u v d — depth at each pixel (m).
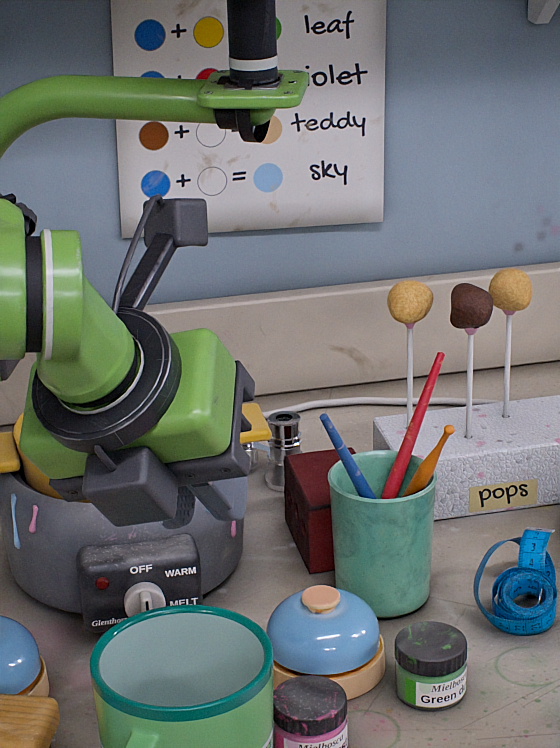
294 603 0.922
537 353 1.321
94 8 1.148
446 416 1.127
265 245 1.252
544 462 1.088
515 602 0.994
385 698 0.906
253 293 1.266
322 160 1.227
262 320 1.256
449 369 1.310
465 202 1.273
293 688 0.859
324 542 1.024
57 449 0.706
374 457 0.996
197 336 0.704
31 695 0.897
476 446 1.083
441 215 1.273
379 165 1.237
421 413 0.980
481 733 0.874
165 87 0.923
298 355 1.275
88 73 1.166
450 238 1.283
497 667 0.931
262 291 1.267
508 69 1.234
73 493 0.741
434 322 1.289
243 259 1.253
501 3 1.211
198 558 0.949
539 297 1.300
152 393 0.680
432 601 0.998
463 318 1.047
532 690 0.909
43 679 0.909
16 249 0.628
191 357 0.699
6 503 0.987
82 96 0.936
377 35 1.196
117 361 0.673
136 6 1.150
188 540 0.958
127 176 1.202
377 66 1.206
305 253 1.262
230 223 1.232
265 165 1.219
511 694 0.906
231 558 1.015
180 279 1.248
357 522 0.951
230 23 0.894
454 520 1.091
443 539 1.068
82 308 0.629
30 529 0.967
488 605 0.992
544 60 1.237
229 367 0.716
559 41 1.233
